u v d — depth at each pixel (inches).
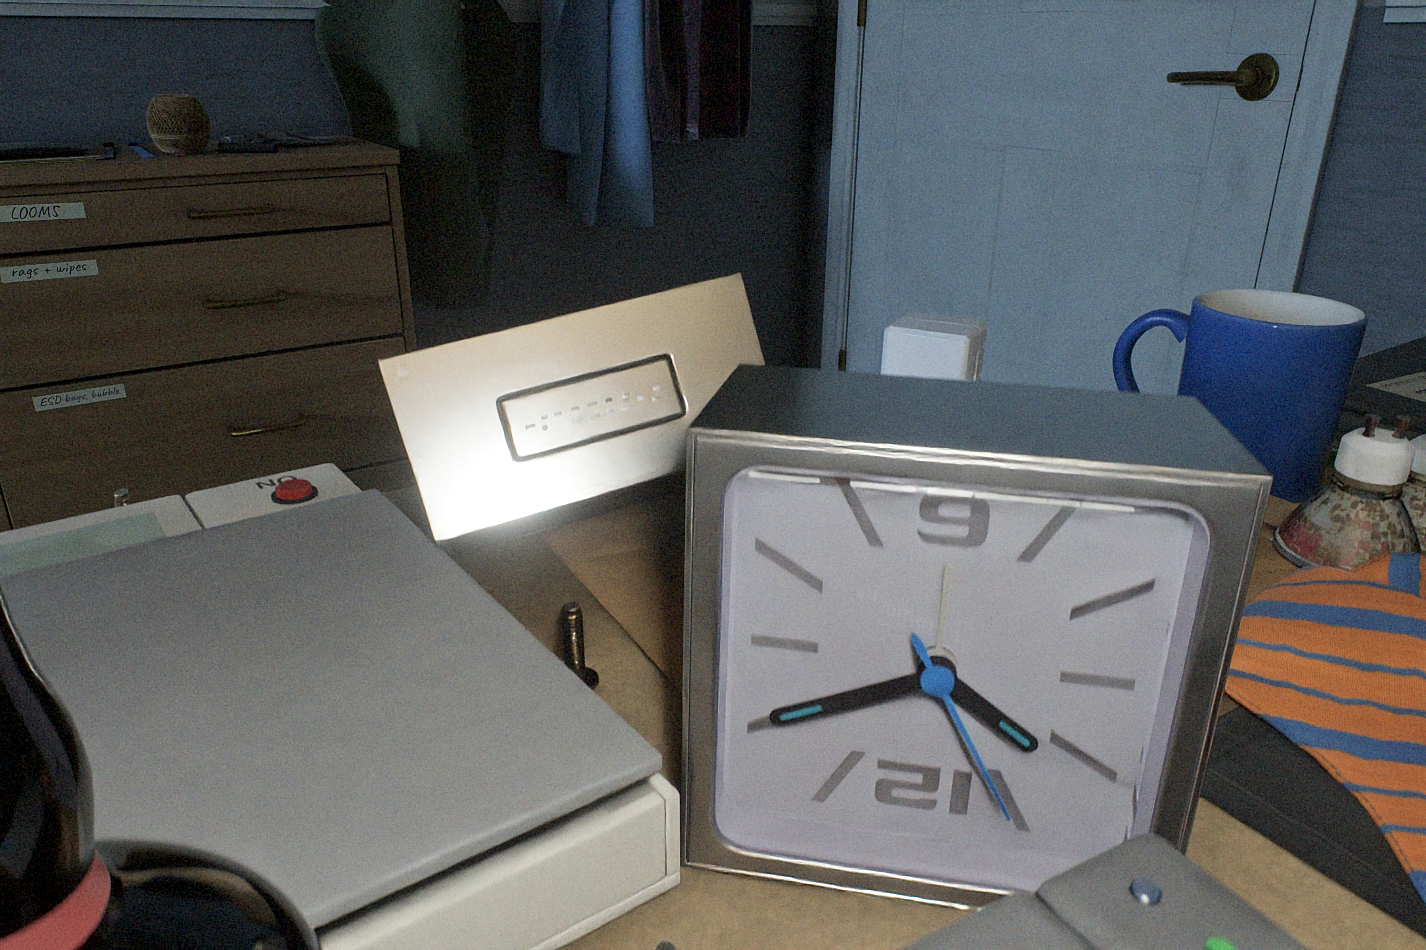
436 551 12.06
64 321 55.06
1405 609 12.69
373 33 68.65
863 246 88.85
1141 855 6.01
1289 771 10.90
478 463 11.42
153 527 13.47
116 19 61.62
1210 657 7.91
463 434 11.41
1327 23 54.40
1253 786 10.68
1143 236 66.52
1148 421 8.53
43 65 60.44
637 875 8.84
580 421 11.71
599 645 13.13
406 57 68.49
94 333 56.01
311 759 8.59
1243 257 61.23
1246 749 11.23
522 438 11.55
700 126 80.84
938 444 7.85
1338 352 19.56
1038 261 73.84
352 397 64.88
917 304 84.97
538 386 11.63
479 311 80.11
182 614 10.72
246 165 57.21
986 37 73.49
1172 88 62.74
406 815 7.99
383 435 66.81
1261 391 19.98
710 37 78.89
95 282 55.25
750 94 82.44
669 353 11.99
